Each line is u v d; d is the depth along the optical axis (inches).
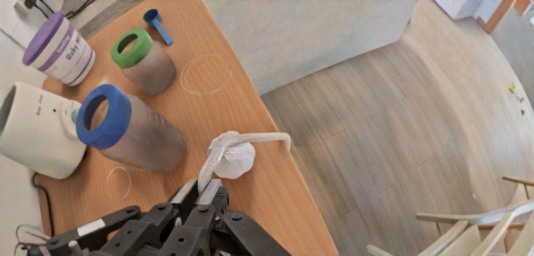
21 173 11.27
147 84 12.05
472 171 35.57
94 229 3.38
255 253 2.92
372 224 38.61
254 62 37.63
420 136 40.98
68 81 12.83
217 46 11.89
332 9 30.69
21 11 11.77
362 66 47.81
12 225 8.63
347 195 41.15
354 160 42.67
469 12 41.80
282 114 47.87
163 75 12.00
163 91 11.67
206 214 4.01
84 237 3.17
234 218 3.75
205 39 12.22
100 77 13.25
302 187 9.13
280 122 47.47
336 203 41.15
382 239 37.32
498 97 37.18
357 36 40.72
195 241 2.96
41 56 9.20
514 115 33.95
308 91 48.31
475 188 34.28
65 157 9.87
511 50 38.16
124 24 14.60
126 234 3.06
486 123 37.00
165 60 12.32
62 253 2.78
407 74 45.25
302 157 44.73
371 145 42.77
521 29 37.33
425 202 37.14
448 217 25.83
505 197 30.20
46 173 9.57
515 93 34.99
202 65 11.67
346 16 33.36
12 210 9.15
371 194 40.24
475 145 36.79
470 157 36.54
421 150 40.17
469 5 37.11
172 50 12.45
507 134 33.92
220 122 10.54
